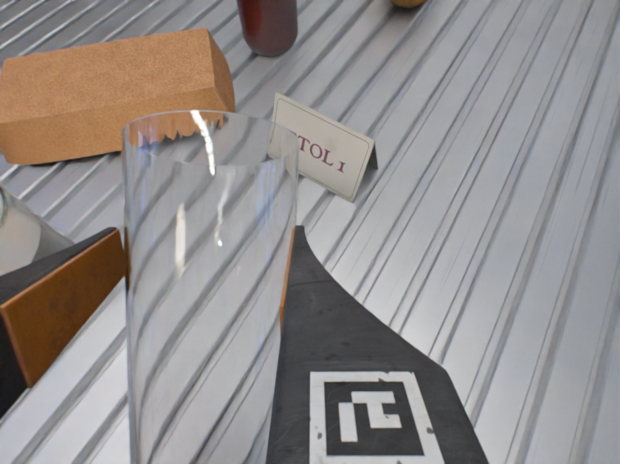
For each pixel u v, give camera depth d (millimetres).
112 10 478
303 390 63
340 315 84
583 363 265
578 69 408
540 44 432
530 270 299
